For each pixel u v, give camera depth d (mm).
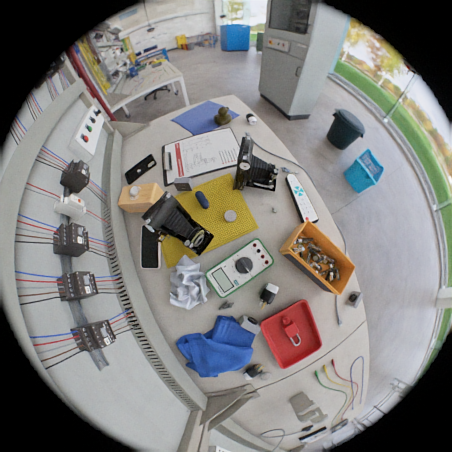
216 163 497
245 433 162
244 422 229
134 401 104
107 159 418
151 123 590
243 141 325
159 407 138
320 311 372
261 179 449
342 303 372
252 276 367
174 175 489
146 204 401
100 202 367
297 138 1470
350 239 1166
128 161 527
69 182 206
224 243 430
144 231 433
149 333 286
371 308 964
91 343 113
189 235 328
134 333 274
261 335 362
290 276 405
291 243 351
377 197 1282
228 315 381
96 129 314
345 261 346
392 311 899
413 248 1078
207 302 391
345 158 1415
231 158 501
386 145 1604
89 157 295
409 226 1170
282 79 1096
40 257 102
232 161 498
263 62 1084
